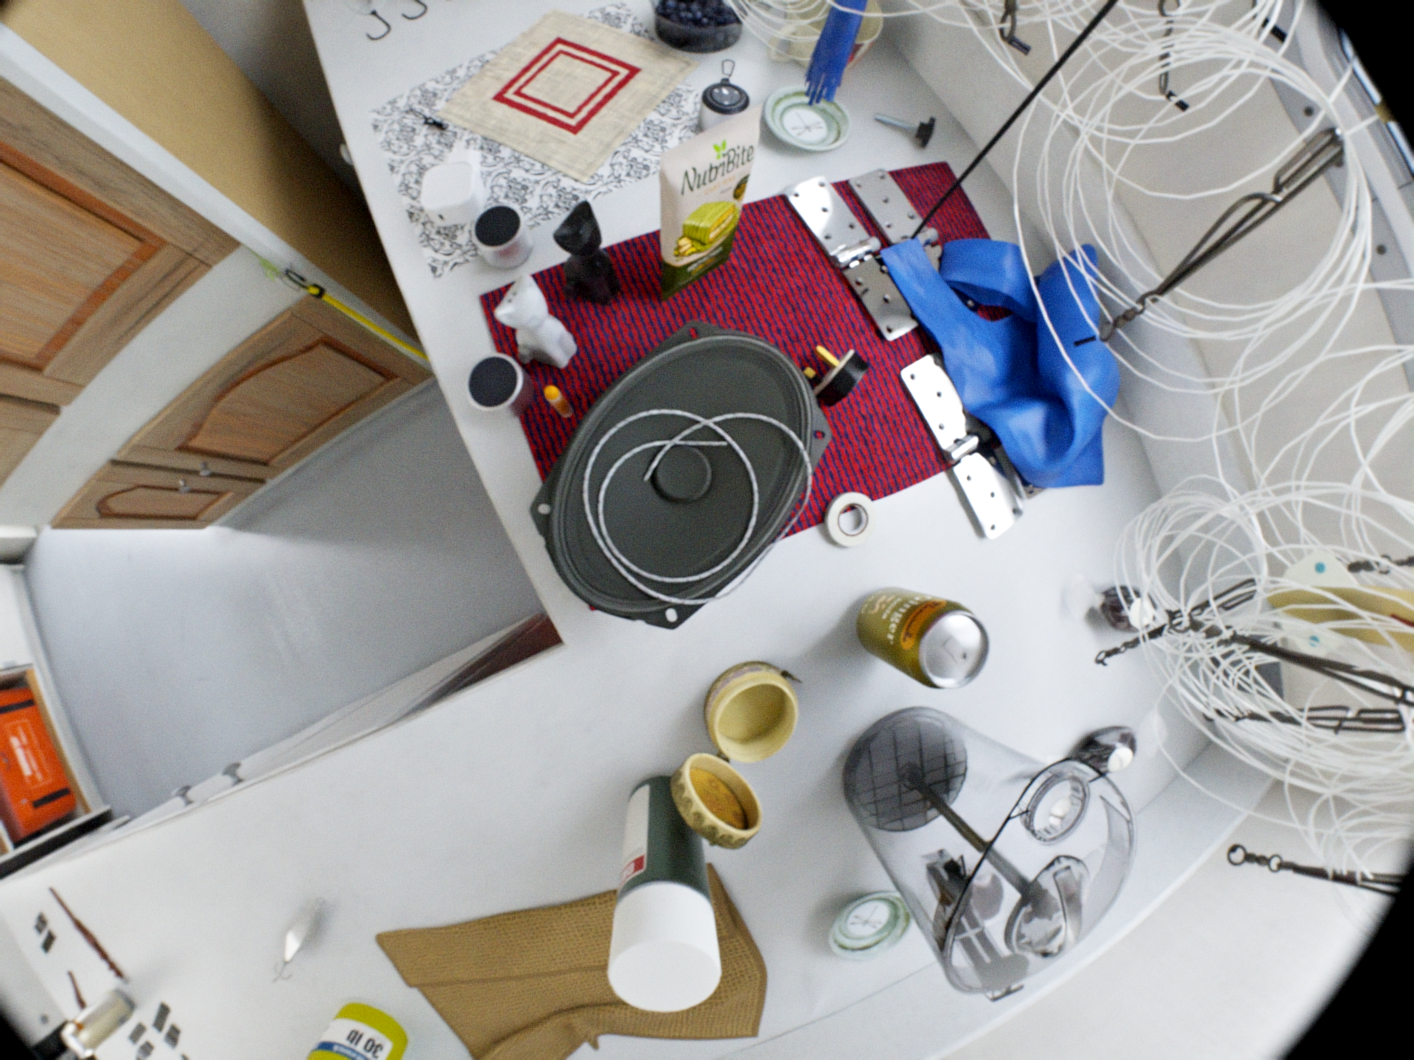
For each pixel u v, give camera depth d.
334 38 0.446
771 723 0.415
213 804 0.411
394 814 0.413
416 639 1.319
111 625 1.313
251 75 0.648
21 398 0.466
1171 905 0.296
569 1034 0.395
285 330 0.773
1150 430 0.409
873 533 0.424
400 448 1.339
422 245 0.432
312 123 0.840
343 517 1.331
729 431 0.362
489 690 0.418
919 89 0.443
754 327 0.426
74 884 0.400
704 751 0.417
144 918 0.401
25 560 1.318
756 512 0.345
